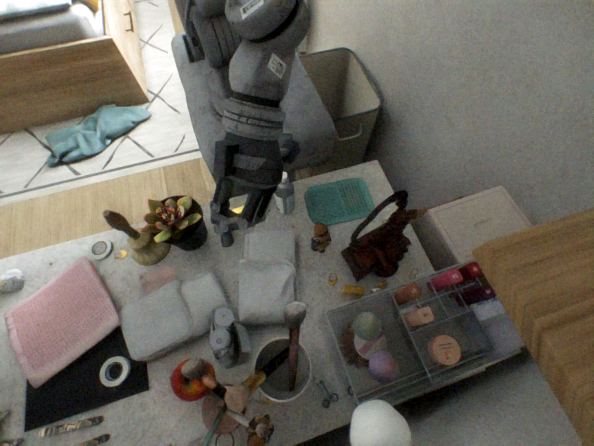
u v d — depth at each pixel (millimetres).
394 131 1133
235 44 462
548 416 337
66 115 1696
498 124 683
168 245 604
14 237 1423
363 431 205
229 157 268
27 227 1445
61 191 1530
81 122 1714
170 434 478
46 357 497
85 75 1534
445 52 777
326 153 672
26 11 1270
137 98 1737
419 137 990
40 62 1418
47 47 1385
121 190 1536
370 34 1104
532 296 178
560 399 170
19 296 566
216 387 409
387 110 1139
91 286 544
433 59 826
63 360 499
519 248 191
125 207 1495
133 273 586
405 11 882
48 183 1542
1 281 550
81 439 474
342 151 1268
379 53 1081
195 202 558
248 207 304
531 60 573
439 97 845
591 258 188
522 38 578
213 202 337
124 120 1649
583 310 175
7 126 1646
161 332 502
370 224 636
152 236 572
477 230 599
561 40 515
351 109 1392
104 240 606
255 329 545
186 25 448
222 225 329
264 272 549
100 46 1437
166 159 1612
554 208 611
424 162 1002
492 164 732
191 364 369
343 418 489
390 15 957
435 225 607
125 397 494
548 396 388
